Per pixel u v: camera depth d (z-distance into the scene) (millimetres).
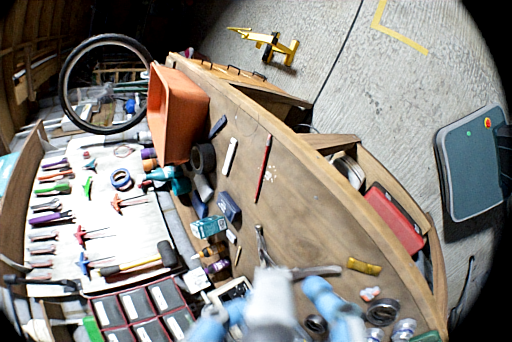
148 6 2739
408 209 482
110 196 613
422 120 475
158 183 828
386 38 499
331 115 966
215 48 1936
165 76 481
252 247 424
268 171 337
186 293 474
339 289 212
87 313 233
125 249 480
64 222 406
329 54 854
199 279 510
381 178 608
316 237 258
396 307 101
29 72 375
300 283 293
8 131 367
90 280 320
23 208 278
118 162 774
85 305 252
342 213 215
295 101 912
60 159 590
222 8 1649
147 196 701
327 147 412
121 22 2761
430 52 292
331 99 939
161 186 821
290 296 55
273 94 773
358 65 720
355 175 585
